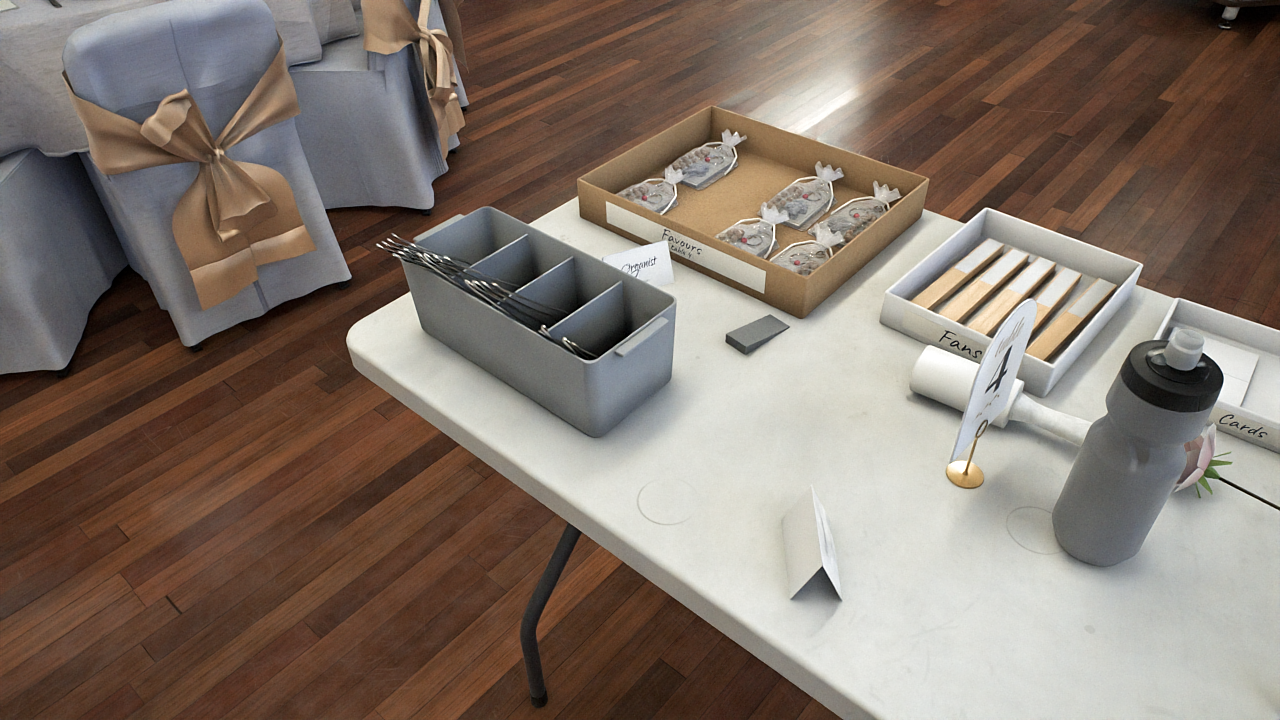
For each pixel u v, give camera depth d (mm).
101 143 1816
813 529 749
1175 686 682
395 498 1811
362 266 2461
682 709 1451
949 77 3349
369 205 2715
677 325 1039
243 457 1909
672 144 1321
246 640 1566
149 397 2064
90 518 1788
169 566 1693
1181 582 754
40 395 2078
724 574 770
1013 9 3889
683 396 945
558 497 851
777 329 1023
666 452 883
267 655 1543
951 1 3984
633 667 1510
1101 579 758
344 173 2598
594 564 1675
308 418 1998
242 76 1953
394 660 1530
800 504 787
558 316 997
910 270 1037
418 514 1778
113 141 1826
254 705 1472
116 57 1749
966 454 872
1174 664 696
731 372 973
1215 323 989
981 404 770
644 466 869
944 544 790
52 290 2094
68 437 1968
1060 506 768
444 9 3141
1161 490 693
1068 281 1060
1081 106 3134
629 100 3255
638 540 800
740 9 3964
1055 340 977
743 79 3377
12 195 1971
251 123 1991
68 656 1550
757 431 903
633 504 833
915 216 1189
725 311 1058
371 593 1636
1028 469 855
